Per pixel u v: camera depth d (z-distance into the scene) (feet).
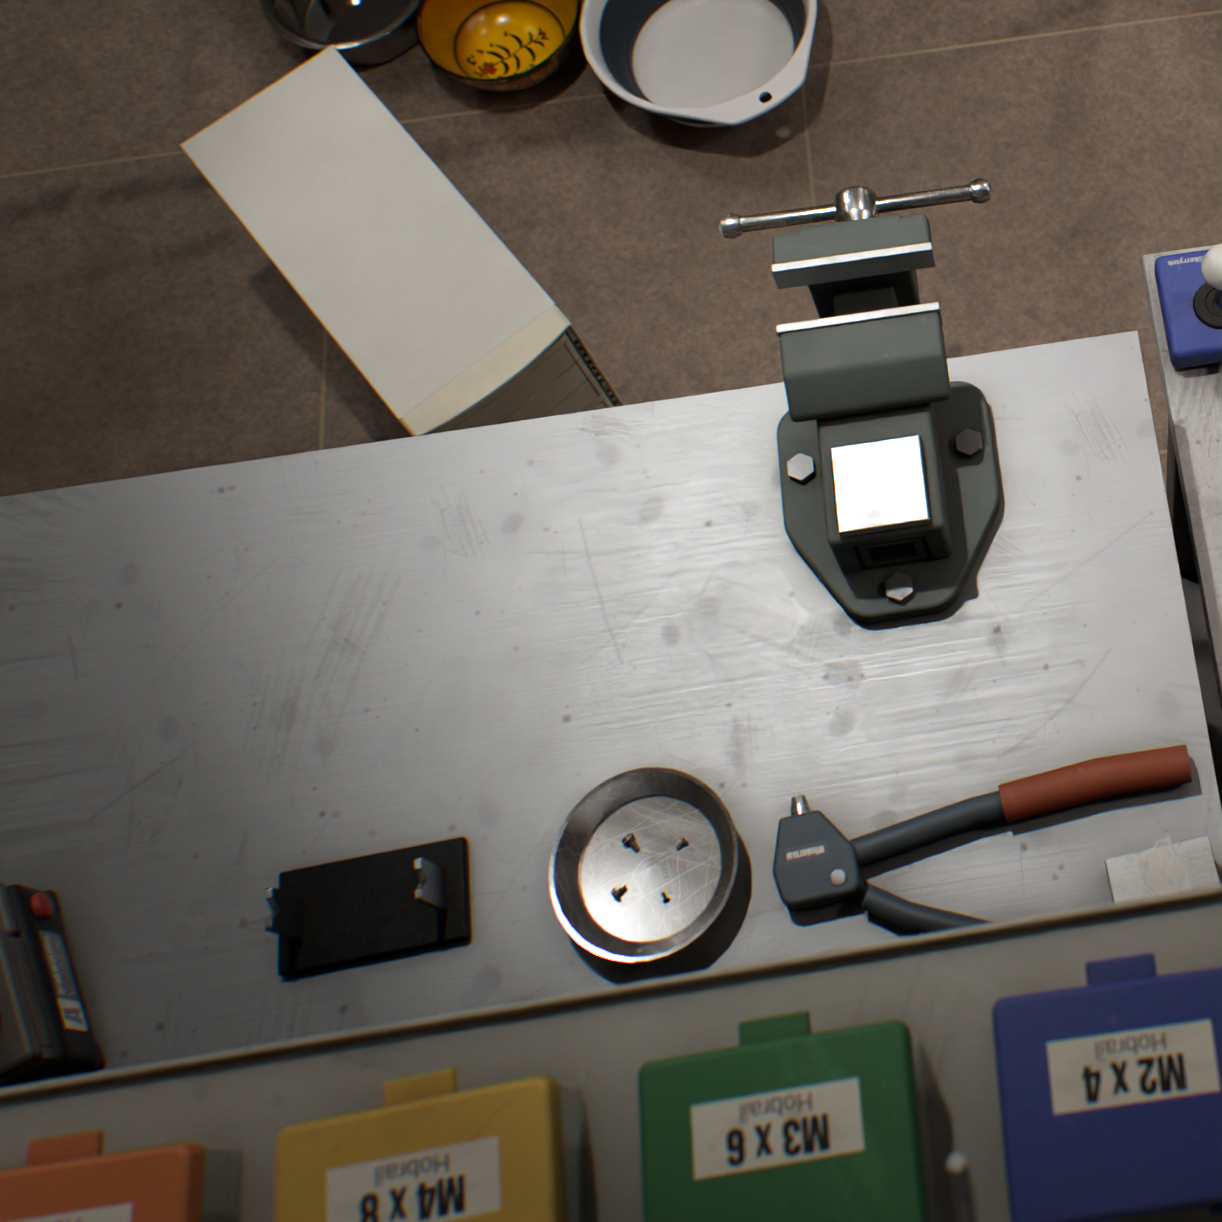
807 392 3.669
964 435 3.891
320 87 6.301
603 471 3.937
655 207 7.451
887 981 2.321
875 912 3.496
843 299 3.894
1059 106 7.650
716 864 3.556
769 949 3.517
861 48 7.777
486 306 5.940
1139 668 3.749
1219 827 3.612
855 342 3.684
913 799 3.637
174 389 7.113
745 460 3.946
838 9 7.863
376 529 3.882
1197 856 3.447
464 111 7.649
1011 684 3.736
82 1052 3.370
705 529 3.880
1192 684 3.734
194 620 3.799
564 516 3.893
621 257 7.353
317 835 3.611
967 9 7.861
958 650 3.766
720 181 7.502
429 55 7.368
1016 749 3.679
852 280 3.868
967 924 3.475
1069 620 3.792
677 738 3.691
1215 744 6.079
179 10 7.872
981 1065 2.279
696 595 3.818
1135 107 7.647
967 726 3.699
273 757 3.677
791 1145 2.111
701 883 3.542
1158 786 3.602
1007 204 7.451
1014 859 3.587
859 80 7.708
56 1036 3.324
